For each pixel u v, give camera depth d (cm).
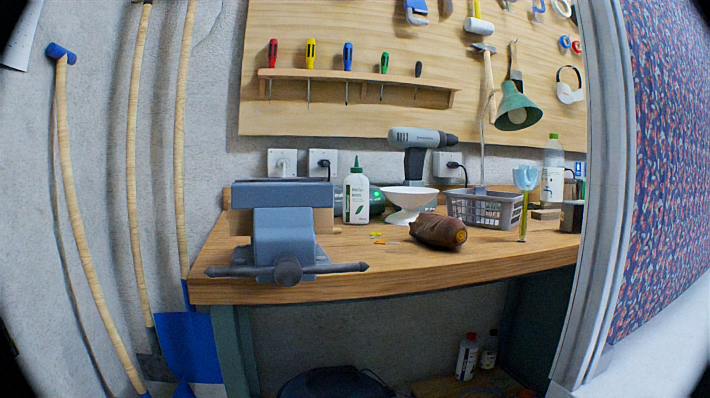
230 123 102.0
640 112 33.7
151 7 88.8
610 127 27.6
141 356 91.7
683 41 40.3
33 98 45.5
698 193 45.2
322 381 91.5
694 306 40.5
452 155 117.4
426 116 115.0
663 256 40.3
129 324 97.9
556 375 32.7
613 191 27.7
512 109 96.8
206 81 98.3
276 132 102.5
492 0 117.7
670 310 42.6
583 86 135.8
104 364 73.2
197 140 100.0
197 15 93.8
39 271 48.5
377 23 106.8
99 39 74.5
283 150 102.1
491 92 109.3
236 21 98.0
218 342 51.8
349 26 104.4
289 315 113.7
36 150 49.7
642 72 33.6
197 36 95.0
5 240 36.4
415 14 109.9
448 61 115.1
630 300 37.5
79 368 56.5
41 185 52.1
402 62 110.6
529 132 128.0
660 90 35.8
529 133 128.1
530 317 123.4
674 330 35.6
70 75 61.4
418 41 111.3
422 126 114.9
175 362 95.0
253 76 98.5
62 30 51.6
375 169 116.0
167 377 94.8
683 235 43.3
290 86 101.9
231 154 103.3
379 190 99.0
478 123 120.8
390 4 107.1
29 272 44.1
